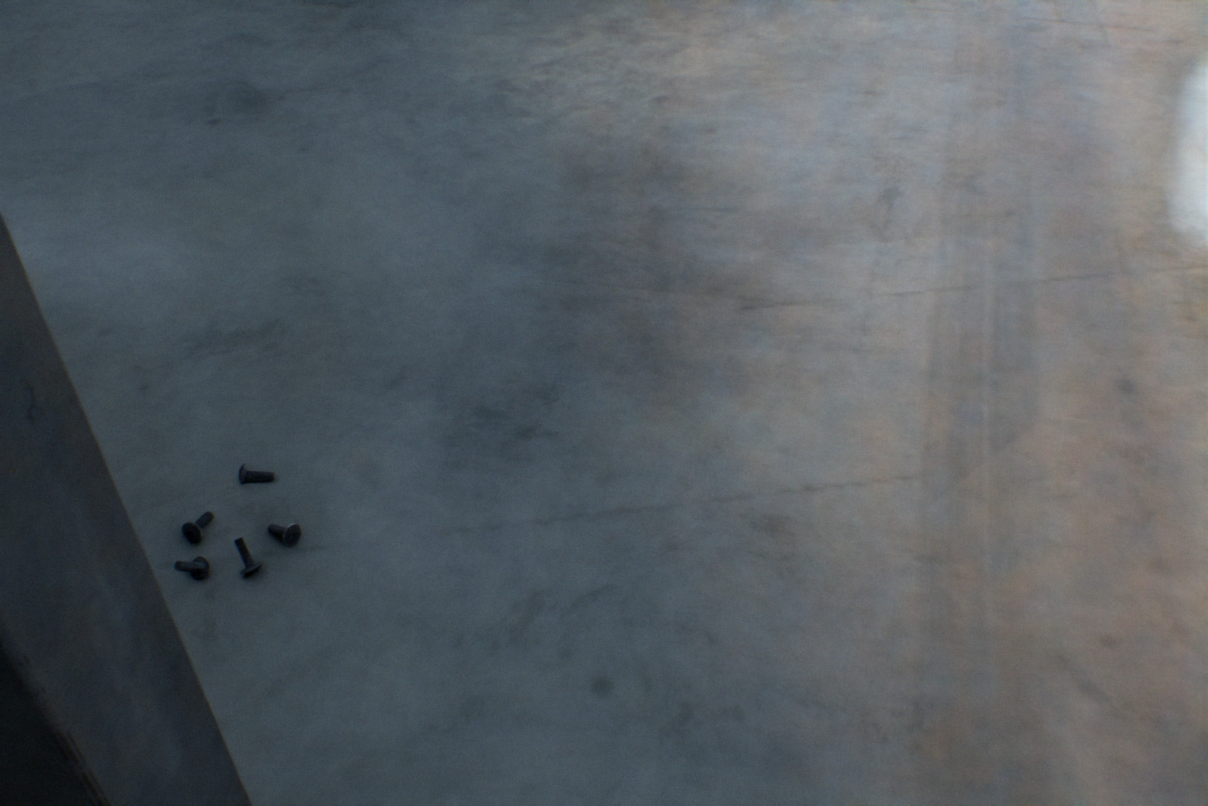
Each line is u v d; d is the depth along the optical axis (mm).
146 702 251
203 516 733
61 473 215
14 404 200
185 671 267
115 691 239
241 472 754
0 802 245
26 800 242
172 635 259
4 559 201
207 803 283
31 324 203
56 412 212
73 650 223
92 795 236
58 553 216
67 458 216
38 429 207
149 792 256
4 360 197
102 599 231
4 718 221
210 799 284
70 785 234
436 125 1142
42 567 212
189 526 718
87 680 229
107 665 235
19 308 199
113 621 236
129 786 248
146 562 246
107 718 237
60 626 219
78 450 219
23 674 211
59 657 219
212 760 284
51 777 233
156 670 254
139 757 250
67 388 214
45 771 232
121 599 238
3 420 198
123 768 245
